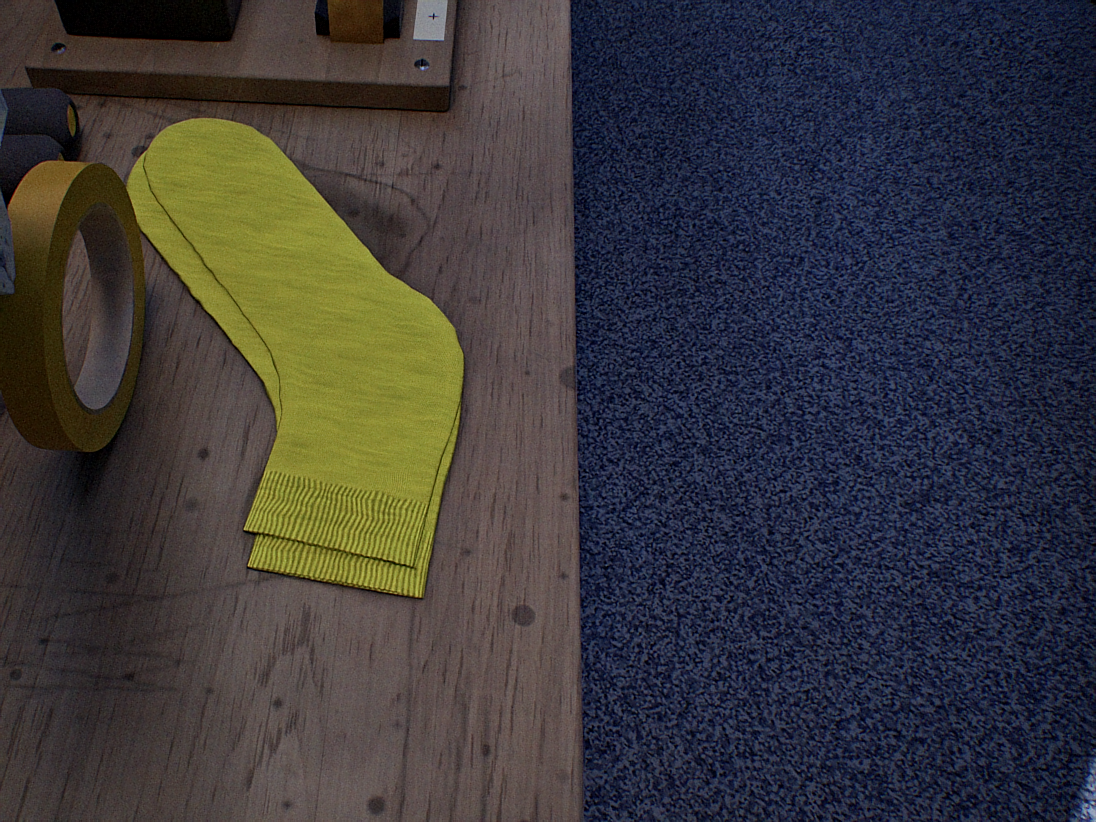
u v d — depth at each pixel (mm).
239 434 414
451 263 464
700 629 1300
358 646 364
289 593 375
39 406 342
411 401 416
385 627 368
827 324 1570
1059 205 1703
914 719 1233
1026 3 2008
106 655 363
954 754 1209
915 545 1361
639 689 1258
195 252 466
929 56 1922
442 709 351
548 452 408
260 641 365
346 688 355
